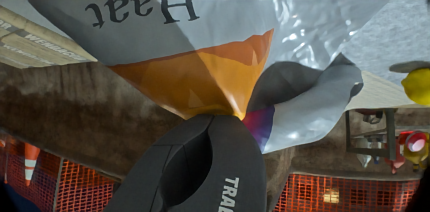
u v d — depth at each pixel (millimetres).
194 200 75
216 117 138
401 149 1281
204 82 128
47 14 115
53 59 1108
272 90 223
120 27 117
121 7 116
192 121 134
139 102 1555
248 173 84
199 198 76
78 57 1029
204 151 125
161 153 101
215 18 131
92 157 1717
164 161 96
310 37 178
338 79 222
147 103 1524
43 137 2224
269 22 155
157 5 121
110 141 1647
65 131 1982
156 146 107
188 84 128
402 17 158
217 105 141
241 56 136
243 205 71
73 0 110
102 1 113
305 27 171
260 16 145
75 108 1948
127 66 125
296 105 178
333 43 178
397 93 375
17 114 2614
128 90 1600
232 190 77
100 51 121
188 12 126
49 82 2182
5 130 2725
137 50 121
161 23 121
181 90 130
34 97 2414
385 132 1122
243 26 137
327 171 2592
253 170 85
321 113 181
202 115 143
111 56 122
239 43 135
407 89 249
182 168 109
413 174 2109
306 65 199
